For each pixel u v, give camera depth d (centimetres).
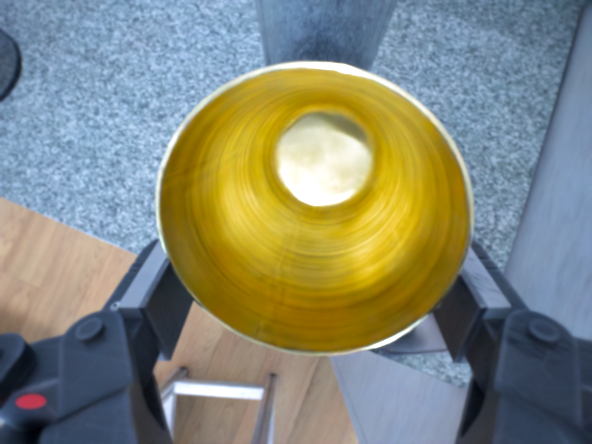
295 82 7.7
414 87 30.6
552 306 22.1
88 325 6.2
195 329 117.5
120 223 29.4
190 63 31.2
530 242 26.9
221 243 10.5
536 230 26.7
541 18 31.3
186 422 113.7
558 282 22.4
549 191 26.9
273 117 13.9
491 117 30.1
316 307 10.3
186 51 31.4
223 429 113.0
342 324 9.4
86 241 122.2
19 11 32.3
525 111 30.1
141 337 7.0
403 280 9.2
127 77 31.2
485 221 28.9
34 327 118.5
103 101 30.9
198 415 113.7
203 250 9.5
